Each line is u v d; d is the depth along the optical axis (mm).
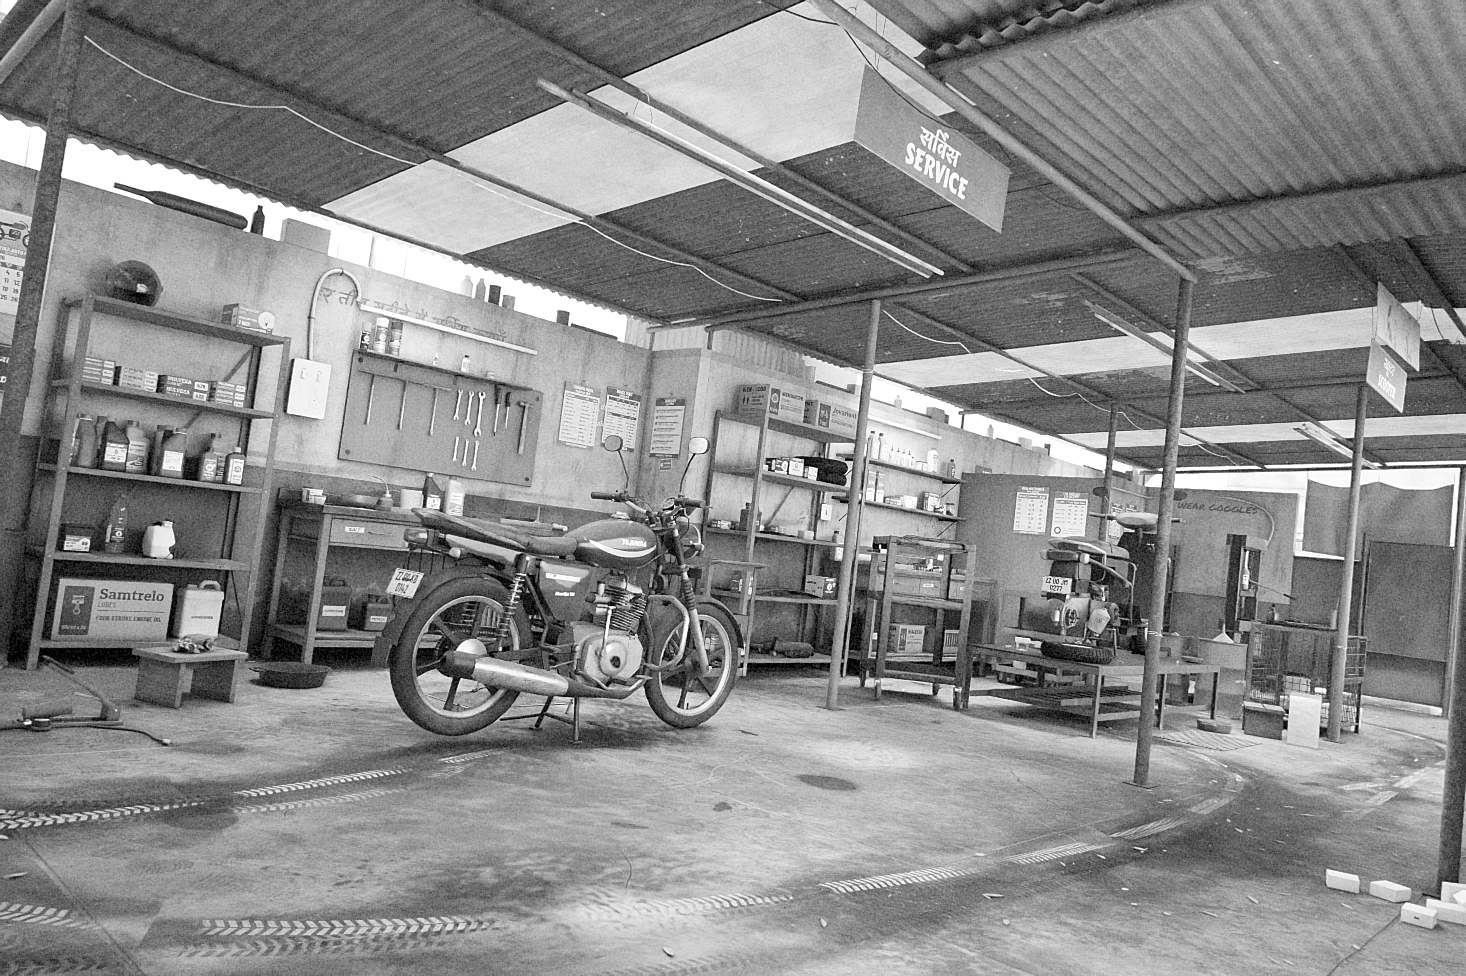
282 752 3492
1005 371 8146
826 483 7344
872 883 2818
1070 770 4897
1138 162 3884
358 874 2434
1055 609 6788
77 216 4777
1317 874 3487
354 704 4460
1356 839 4113
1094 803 4212
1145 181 4070
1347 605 7270
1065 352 7411
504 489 6531
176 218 5082
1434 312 5884
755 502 6802
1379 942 2828
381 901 2285
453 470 6240
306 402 5540
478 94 4079
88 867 2282
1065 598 6549
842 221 4745
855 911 2582
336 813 2885
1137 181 4067
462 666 3694
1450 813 3387
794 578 7871
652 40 3574
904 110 3277
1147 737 4724
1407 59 2931
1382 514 11053
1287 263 5262
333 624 5426
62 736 3364
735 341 8562
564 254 6100
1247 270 5405
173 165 5005
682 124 4212
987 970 2298
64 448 4445
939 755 4887
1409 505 10878
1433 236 4701
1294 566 11511
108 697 4027
